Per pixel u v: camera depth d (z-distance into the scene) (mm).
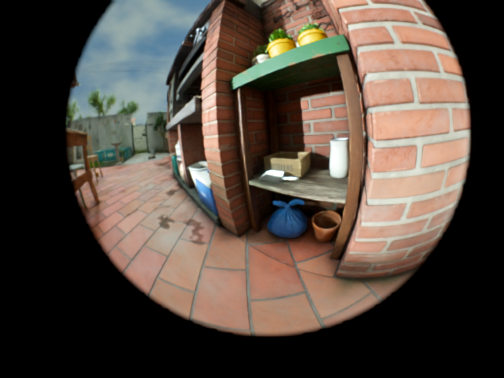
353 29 189
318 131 711
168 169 1983
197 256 360
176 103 1436
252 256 422
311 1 582
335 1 186
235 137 644
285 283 242
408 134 145
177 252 335
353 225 341
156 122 4437
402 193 145
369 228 188
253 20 796
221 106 584
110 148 2414
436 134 86
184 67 1222
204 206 788
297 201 616
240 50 682
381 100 183
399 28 100
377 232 168
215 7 601
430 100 93
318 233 466
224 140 589
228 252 438
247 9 730
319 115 699
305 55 356
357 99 295
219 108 570
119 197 551
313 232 558
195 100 632
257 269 335
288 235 526
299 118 781
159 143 4878
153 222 501
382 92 179
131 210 490
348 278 172
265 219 755
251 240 548
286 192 474
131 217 409
